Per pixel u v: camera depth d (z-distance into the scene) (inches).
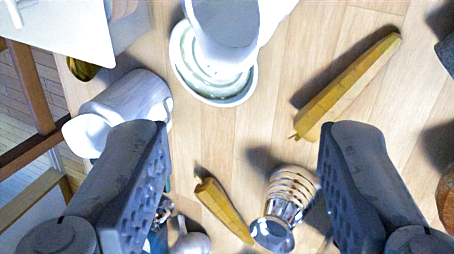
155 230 21.89
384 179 2.75
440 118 12.40
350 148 3.08
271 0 9.32
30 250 2.28
